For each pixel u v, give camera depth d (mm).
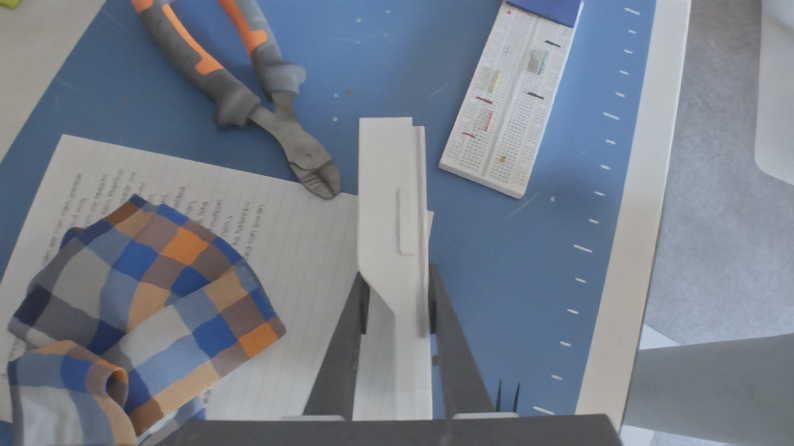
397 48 319
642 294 288
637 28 344
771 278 1289
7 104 285
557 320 277
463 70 319
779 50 1537
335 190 280
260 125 279
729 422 571
